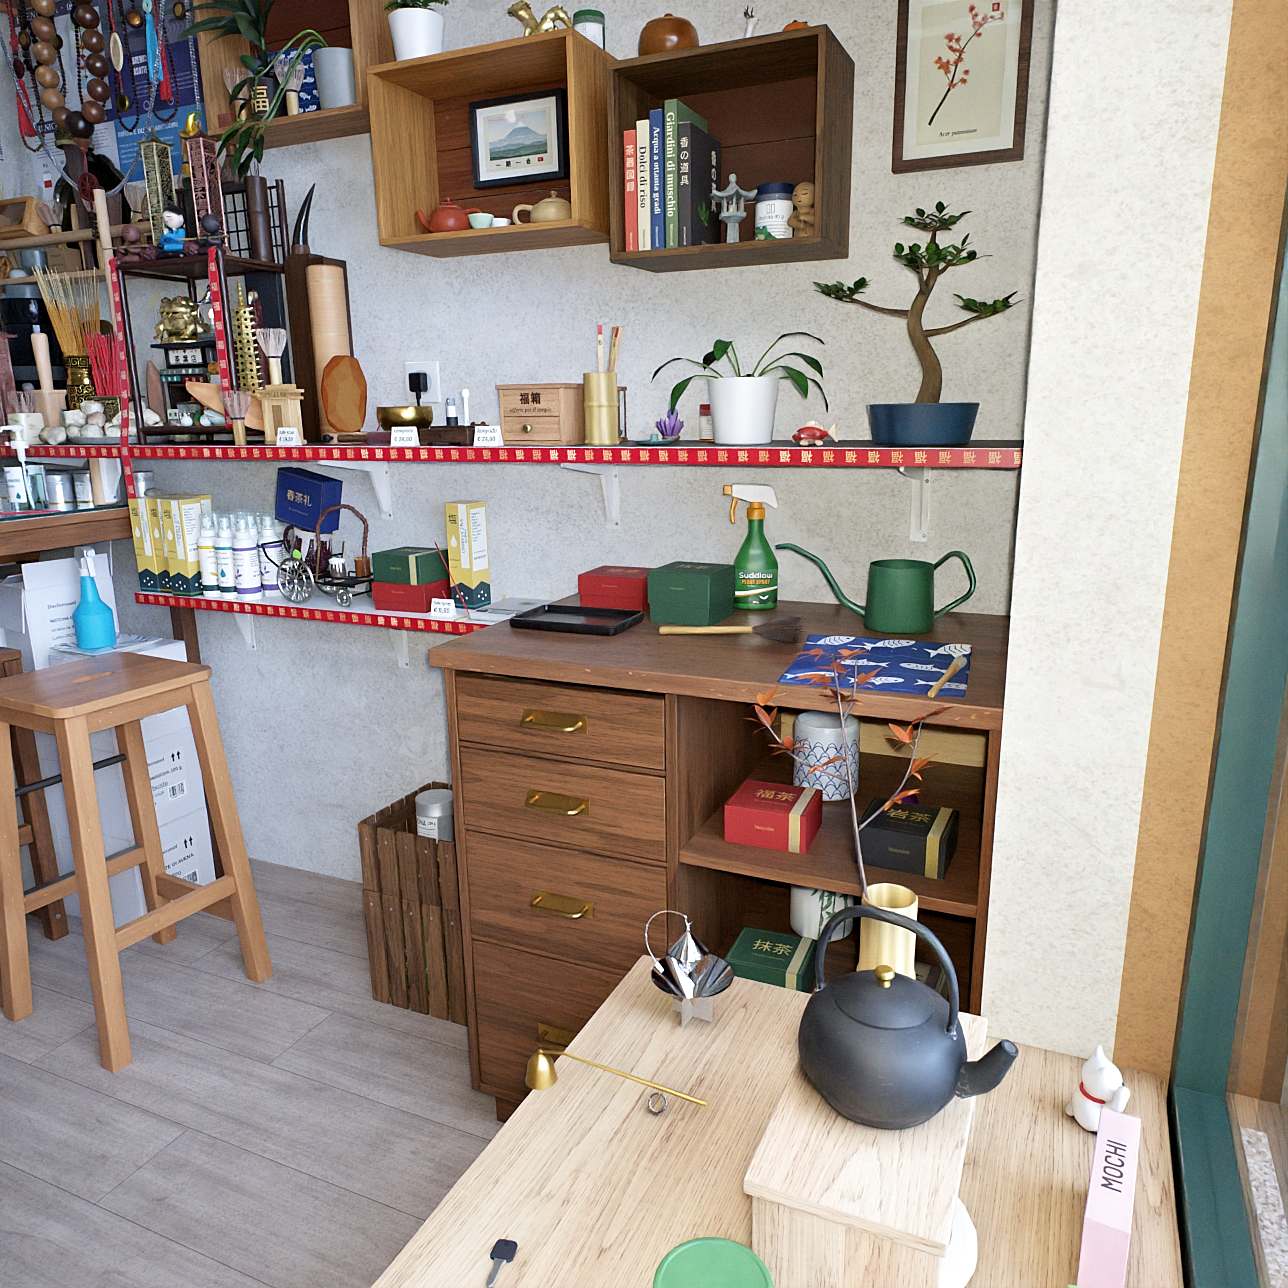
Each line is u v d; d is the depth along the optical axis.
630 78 1.613
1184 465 0.989
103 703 1.847
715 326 1.785
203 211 1.980
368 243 2.052
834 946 1.664
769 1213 0.797
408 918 2.044
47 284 2.414
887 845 1.369
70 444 2.201
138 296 2.352
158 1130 1.767
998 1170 1.000
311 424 2.127
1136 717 1.062
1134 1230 0.925
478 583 2.042
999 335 1.594
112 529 2.257
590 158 1.671
